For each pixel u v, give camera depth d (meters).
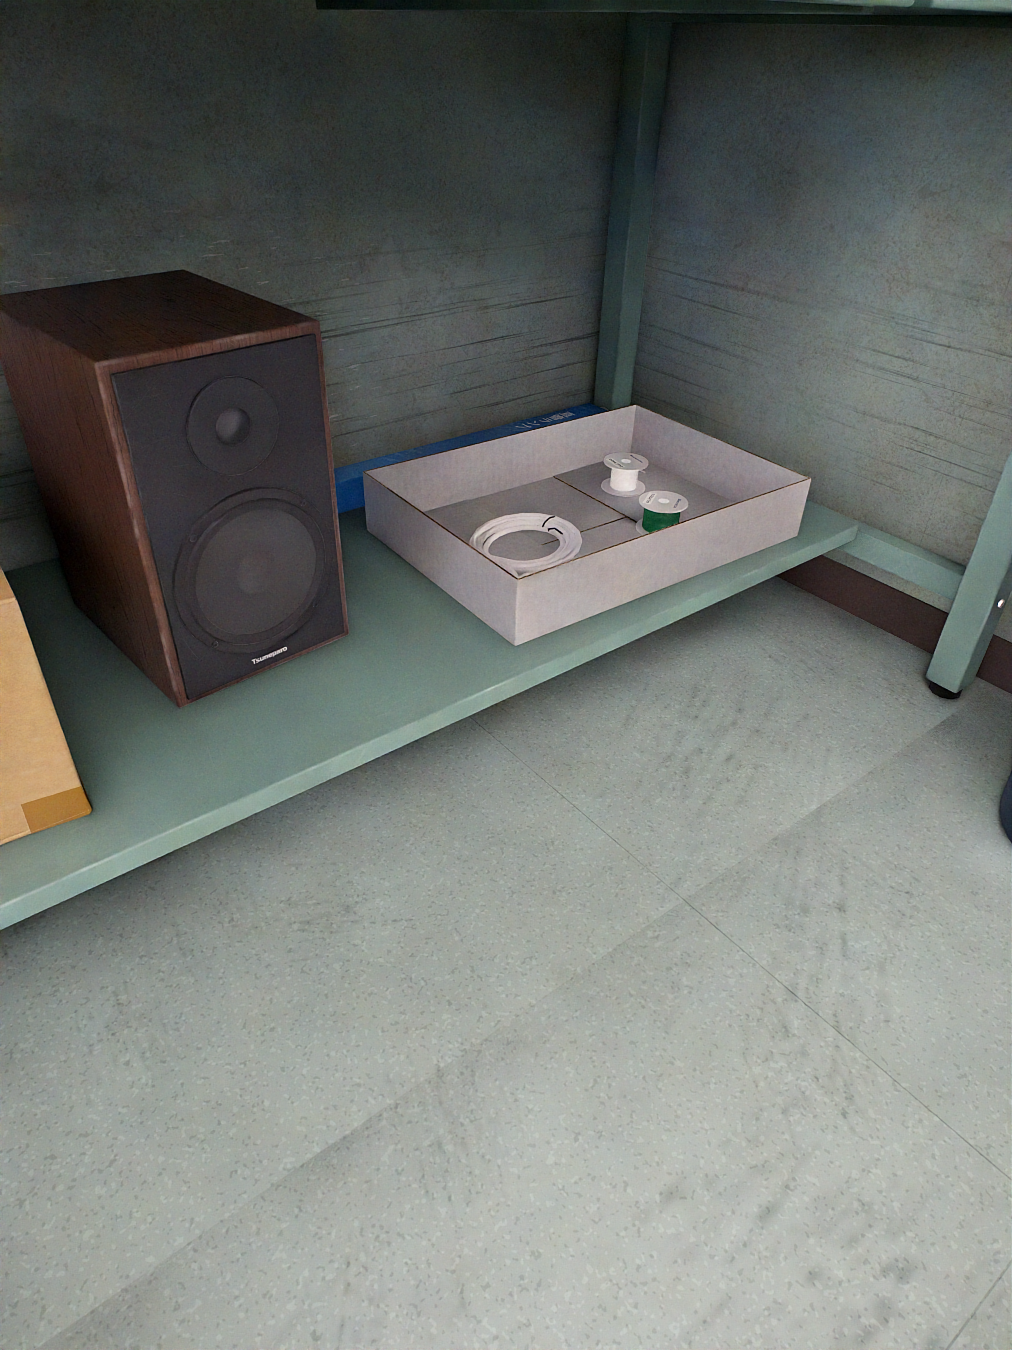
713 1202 0.579
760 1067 0.656
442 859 0.813
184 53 0.826
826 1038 0.676
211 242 0.920
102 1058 0.650
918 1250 0.559
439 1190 0.581
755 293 1.125
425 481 1.003
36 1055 0.651
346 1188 0.581
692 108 1.105
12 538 0.939
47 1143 0.600
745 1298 0.535
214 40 0.836
